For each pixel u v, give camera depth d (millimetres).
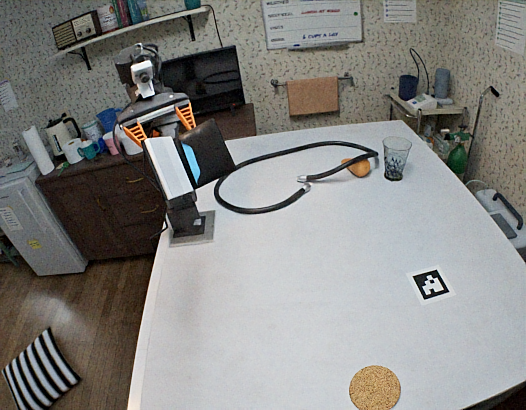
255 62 1611
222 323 663
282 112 1823
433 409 445
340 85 1727
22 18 1210
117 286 1830
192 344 628
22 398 1101
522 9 849
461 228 777
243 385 546
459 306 600
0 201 1453
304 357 578
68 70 1488
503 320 544
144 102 515
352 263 748
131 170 1476
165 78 1450
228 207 961
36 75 1461
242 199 1003
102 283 1861
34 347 1346
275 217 916
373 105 1819
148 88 507
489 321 552
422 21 1459
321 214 901
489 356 493
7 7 1135
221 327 655
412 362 528
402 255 742
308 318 648
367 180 1001
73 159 1479
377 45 1567
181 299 725
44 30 1297
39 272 1881
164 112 527
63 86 1545
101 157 1455
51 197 1527
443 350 532
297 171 1089
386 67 1656
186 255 840
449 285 647
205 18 1423
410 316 609
